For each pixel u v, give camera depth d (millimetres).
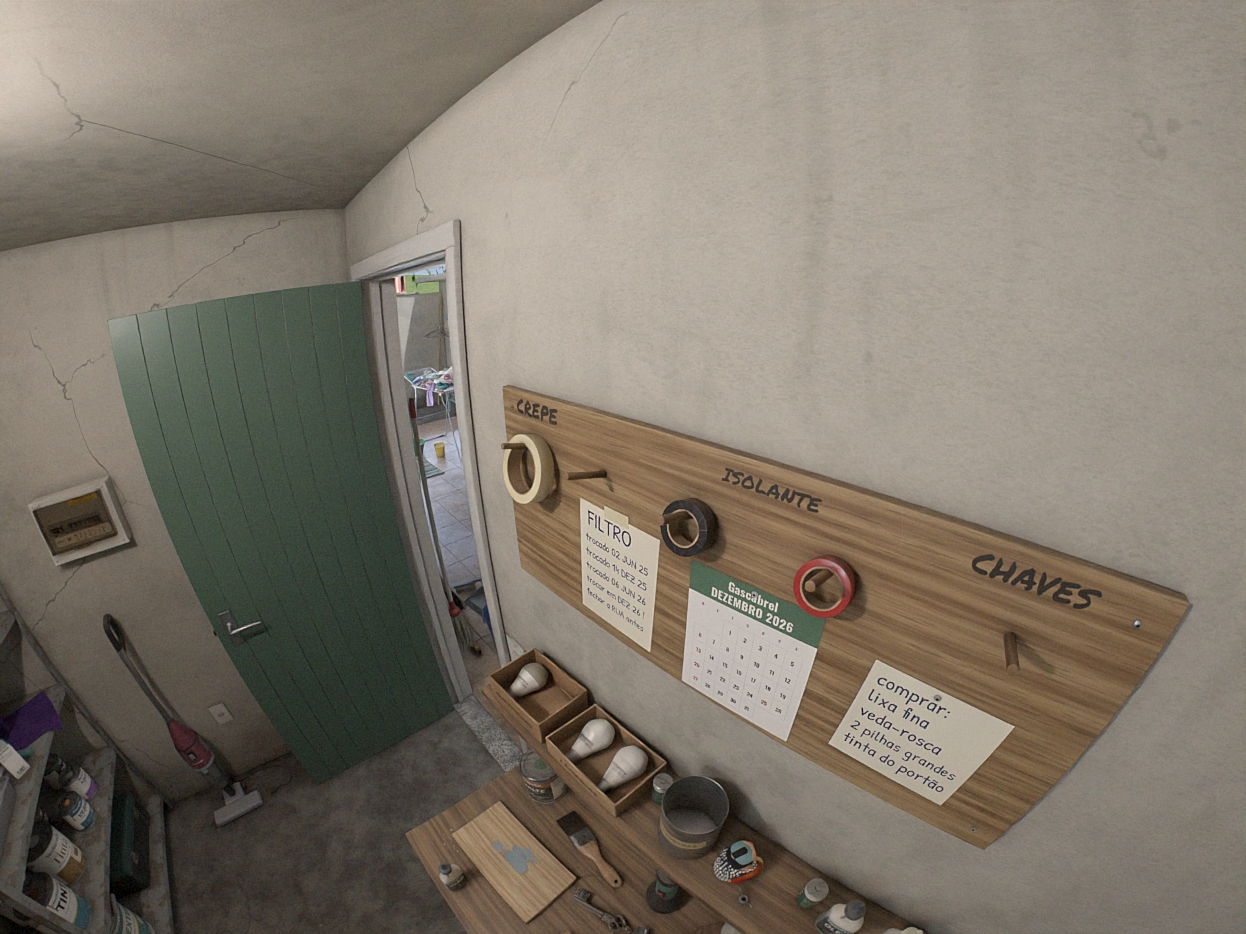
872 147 270
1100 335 197
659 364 490
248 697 1443
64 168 380
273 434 1193
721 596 489
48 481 787
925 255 272
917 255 276
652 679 661
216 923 784
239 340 1042
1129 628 197
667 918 649
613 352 536
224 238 1073
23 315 638
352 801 1458
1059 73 157
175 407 935
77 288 754
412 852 1299
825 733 424
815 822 482
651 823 599
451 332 809
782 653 444
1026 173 201
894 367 314
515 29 436
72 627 870
